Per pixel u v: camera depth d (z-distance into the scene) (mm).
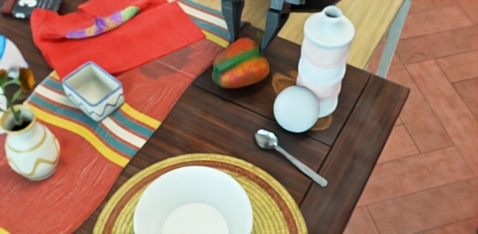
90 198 762
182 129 841
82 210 750
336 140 833
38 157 735
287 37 1221
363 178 790
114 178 783
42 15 963
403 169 1694
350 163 806
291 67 927
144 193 694
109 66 918
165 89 890
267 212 749
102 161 801
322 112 852
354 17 1266
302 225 737
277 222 739
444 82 1925
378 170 1691
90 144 820
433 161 1715
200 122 851
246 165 796
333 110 867
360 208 1607
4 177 782
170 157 809
